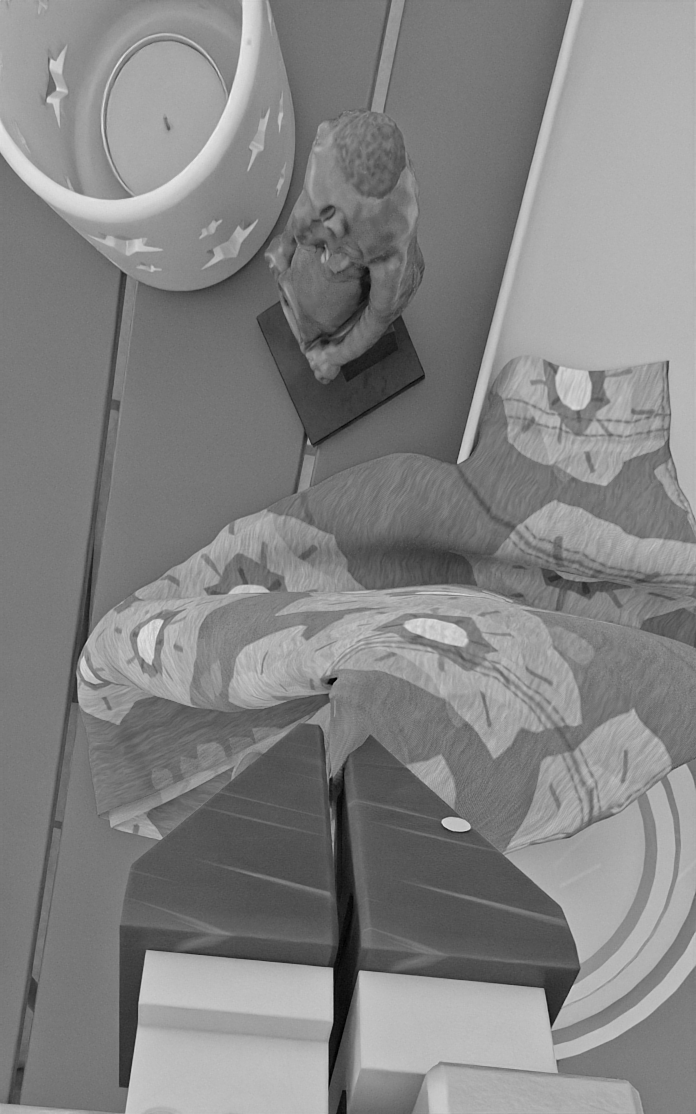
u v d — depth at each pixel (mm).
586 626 257
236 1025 130
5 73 308
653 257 344
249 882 138
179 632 313
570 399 349
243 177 308
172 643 314
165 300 371
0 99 301
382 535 357
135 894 133
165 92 340
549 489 341
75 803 423
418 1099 123
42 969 445
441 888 142
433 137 347
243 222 331
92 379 381
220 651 283
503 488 338
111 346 377
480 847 152
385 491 350
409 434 370
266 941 131
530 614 254
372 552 371
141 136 344
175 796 412
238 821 151
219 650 283
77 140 356
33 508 395
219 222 319
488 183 348
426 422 368
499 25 338
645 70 333
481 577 374
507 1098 117
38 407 386
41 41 324
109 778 407
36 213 370
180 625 315
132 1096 124
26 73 320
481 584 374
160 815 417
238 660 268
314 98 350
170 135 342
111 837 425
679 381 351
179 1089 125
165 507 388
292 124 340
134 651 339
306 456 1049
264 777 163
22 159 294
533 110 342
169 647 315
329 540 368
